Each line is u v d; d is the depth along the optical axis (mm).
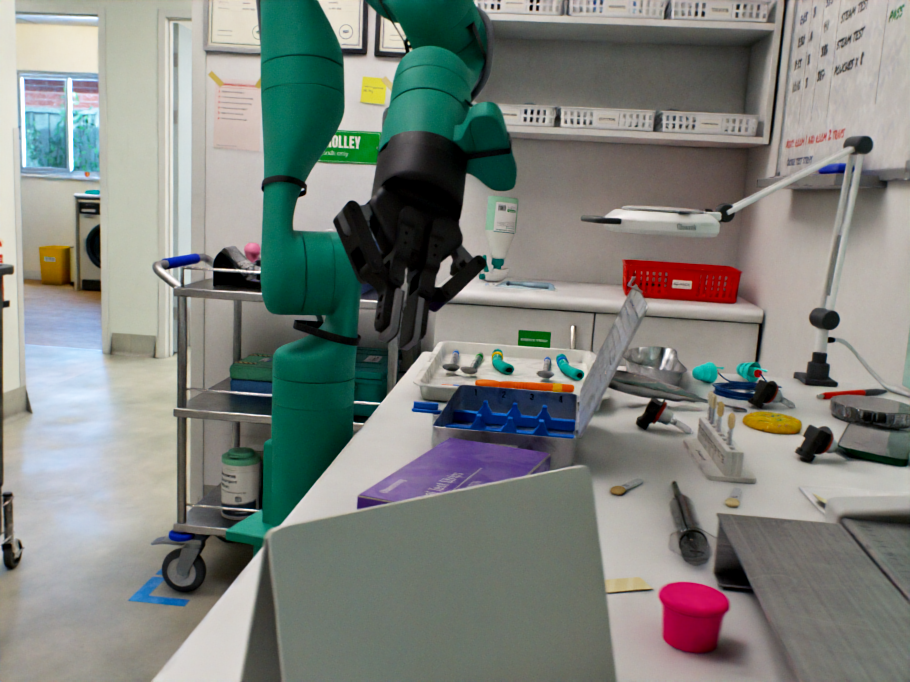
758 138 2400
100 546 2857
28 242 9363
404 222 711
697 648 543
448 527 431
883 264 1542
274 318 2941
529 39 2702
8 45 3992
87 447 3860
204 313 2961
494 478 754
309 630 383
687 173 2725
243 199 2888
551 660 461
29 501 3205
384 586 407
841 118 1796
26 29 9002
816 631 473
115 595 2534
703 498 827
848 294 1710
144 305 5759
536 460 810
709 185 2724
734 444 901
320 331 998
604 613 486
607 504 797
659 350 1426
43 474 3493
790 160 2164
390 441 956
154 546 2879
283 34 982
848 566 562
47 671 2135
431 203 741
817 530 621
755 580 533
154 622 2394
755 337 2358
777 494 850
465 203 2812
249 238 2906
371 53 2770
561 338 2415
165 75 5499
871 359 1567
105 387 4934
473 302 2410
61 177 9179
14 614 2396
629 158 2736
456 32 827
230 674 493
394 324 677
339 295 988
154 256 5699
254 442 3018
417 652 413
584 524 485
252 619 394
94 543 2877
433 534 426
